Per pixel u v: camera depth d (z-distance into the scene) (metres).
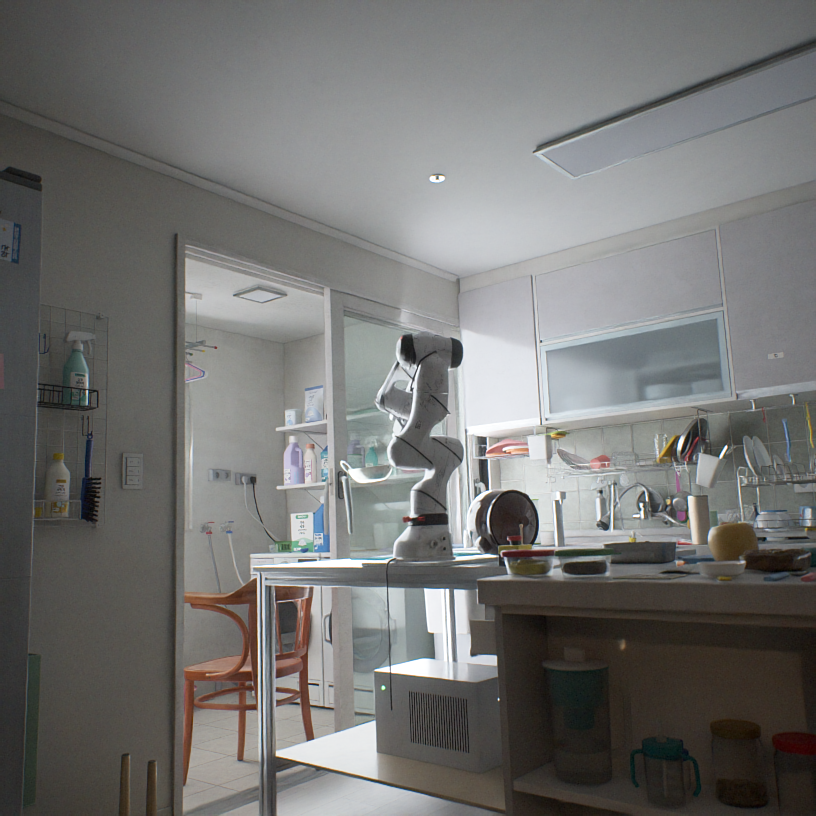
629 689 1.621
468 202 3.426
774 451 3.641
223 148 2.867
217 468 5.227
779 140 2.981
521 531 2.562
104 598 2.594
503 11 2.167
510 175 3.178
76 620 2.513
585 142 2.879
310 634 4.512
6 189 1.741
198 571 5.014
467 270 4.336
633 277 3.788
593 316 3.901
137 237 2.863
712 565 1.408
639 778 1.559
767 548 2.956
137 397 2.780
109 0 2.066
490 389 4.242
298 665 3.251
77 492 2.567
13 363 1.704
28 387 1.722
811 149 3.067
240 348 5.507
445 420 4.214
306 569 2.582
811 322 3.280
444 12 2.161
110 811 2.524
